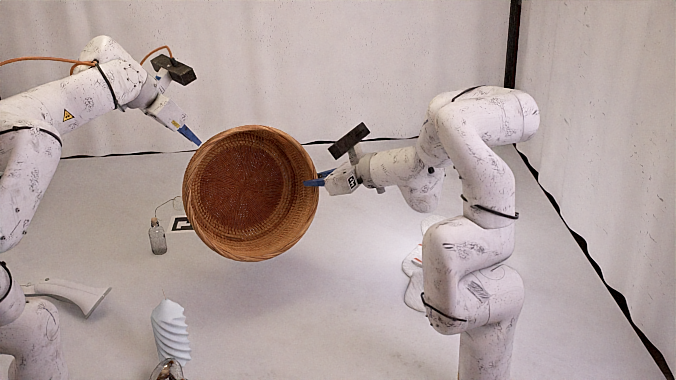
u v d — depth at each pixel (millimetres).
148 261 1826
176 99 2316
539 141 2149
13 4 2136
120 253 1863
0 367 1495
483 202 1126
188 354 1492
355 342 1528
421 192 1450
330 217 1990
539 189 2092
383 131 2436
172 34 2216
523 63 2273
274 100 2348
